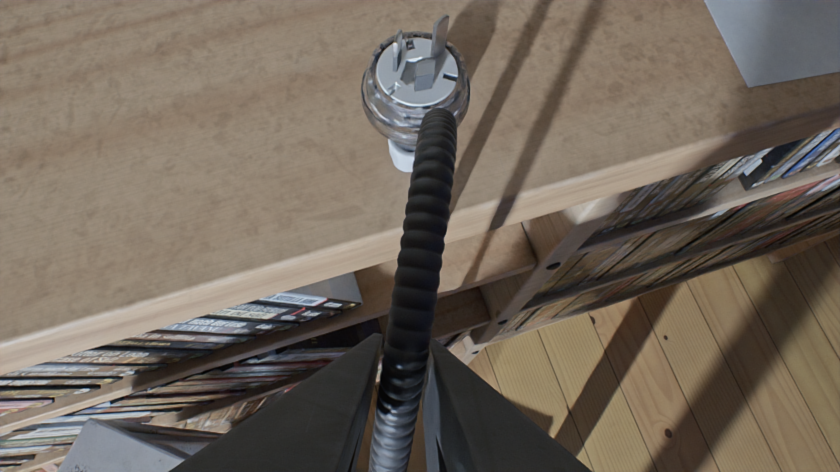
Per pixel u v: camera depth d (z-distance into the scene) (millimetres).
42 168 262
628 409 1161
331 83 287
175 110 277
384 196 266
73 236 251
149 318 258
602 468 1118
